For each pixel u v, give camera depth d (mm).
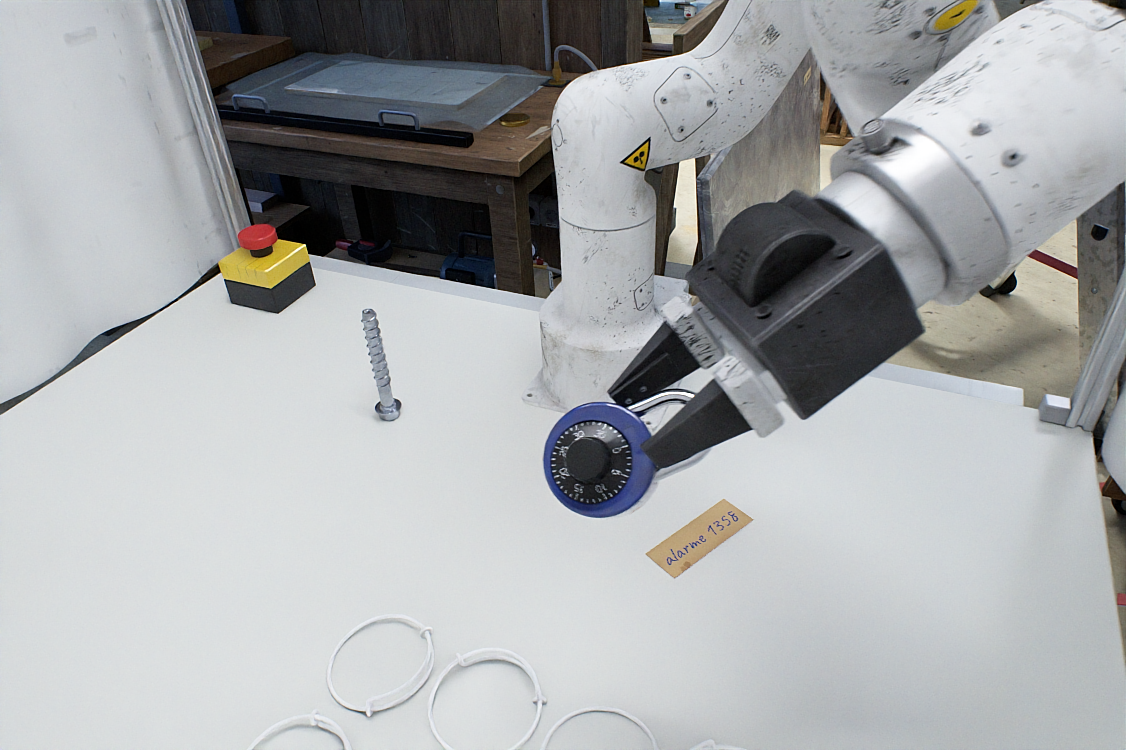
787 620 532
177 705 500
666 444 311
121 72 804
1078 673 492
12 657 534
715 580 561
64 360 813
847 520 602
